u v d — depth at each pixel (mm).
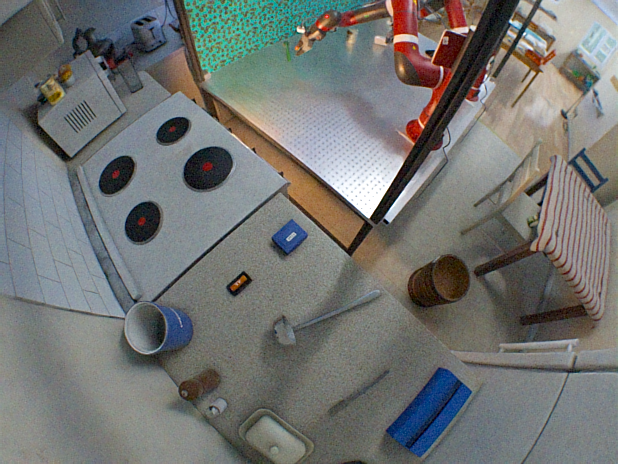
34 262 337
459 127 1190
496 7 209
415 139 1098
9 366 154
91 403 256
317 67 1334
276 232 706
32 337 232
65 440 156
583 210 1014
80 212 713
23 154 471
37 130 662
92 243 670
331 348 609
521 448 261
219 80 1273
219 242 734
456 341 1416
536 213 1212
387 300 661
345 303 657
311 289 671
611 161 1555
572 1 2240
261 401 546
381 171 1037
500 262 1325
